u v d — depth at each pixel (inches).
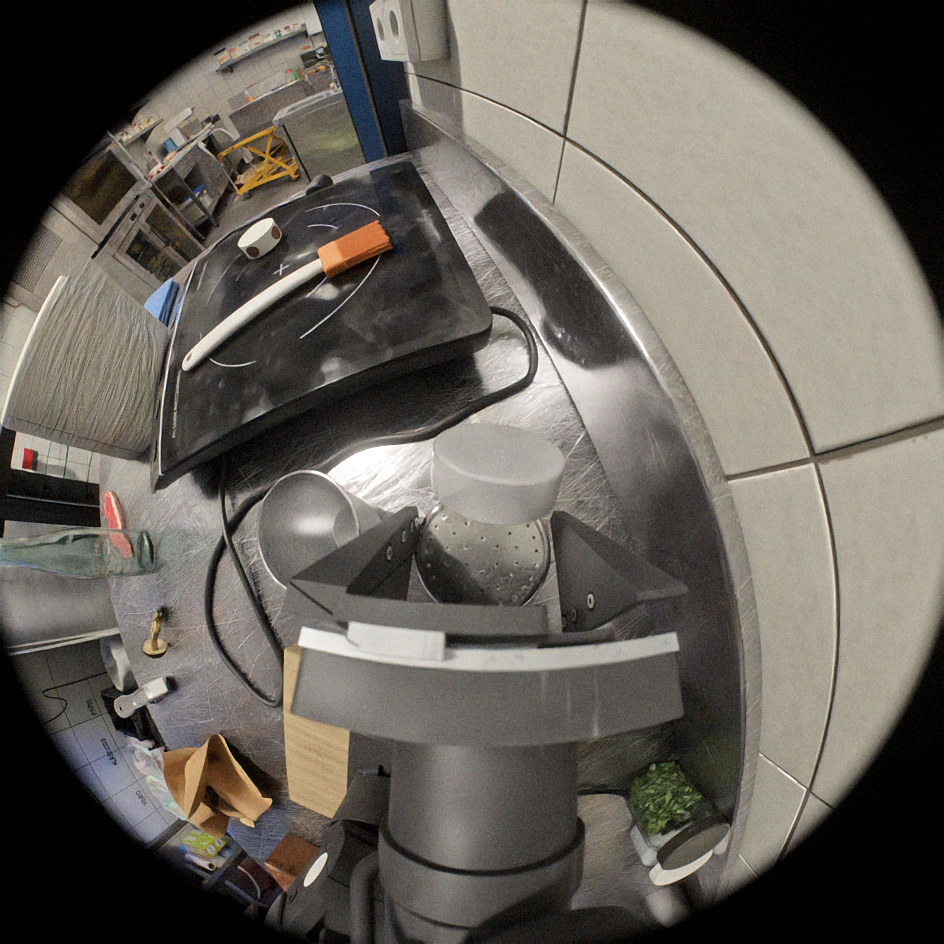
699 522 4.41
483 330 6.33
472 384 8.71
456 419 8.35
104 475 9.41
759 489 3.45
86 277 3.83
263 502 5.50
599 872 4.76
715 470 4.08
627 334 4.70
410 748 2.05
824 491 2.18
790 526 2.87
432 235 7.00
